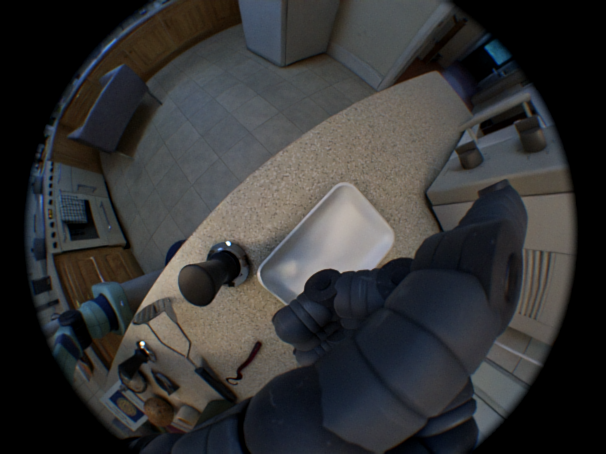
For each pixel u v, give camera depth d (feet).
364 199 0.647
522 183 0.171
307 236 0.683
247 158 3.521
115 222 2.830
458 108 0.773
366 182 0.718
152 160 3.250
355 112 0.698
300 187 0.694
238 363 0.707
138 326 0.641
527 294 0.219
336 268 0.699
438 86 0.746
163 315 0.660
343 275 0.170
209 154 3.428
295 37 2.314
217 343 0.693
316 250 0.689
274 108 3.500
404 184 0.736
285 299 0.650
